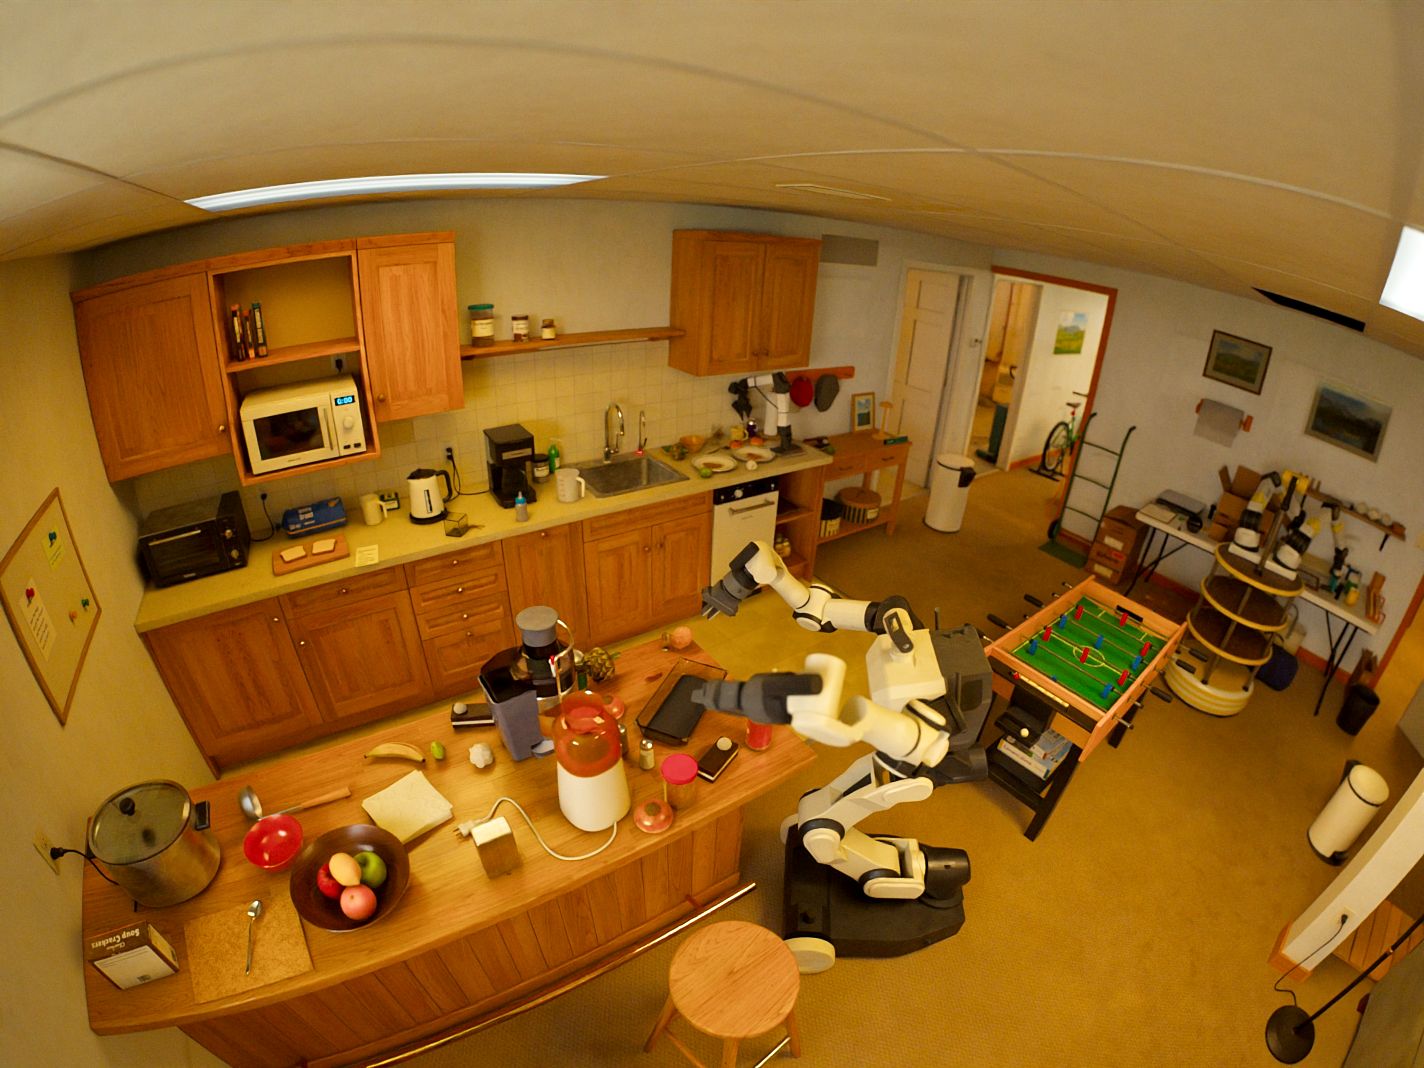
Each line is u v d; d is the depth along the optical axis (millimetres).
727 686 1031
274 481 2413
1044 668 2347
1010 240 3300
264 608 2093
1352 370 2822
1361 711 2622
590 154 1186
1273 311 3187
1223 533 3368
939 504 4893
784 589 1801
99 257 1545
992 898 2066
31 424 1075
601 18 380
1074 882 2102
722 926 1360
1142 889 2031
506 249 2669
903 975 1797
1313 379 3073
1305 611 3404
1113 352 4276
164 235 1709
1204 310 3601
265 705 2221
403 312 2235
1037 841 2303
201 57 277
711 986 1216
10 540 908
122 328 1546
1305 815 2233
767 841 2315
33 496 1069
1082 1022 1562
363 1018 1273
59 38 126
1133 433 4307
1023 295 8863
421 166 1210
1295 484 2432
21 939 452
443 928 1021
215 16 223
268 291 2091
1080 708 2015
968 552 4677
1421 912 1464
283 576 2133
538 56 471
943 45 388
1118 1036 1486
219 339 1817
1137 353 4118
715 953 1294
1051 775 2377
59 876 719
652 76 560
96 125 312
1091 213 1265
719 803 1391
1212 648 2863
